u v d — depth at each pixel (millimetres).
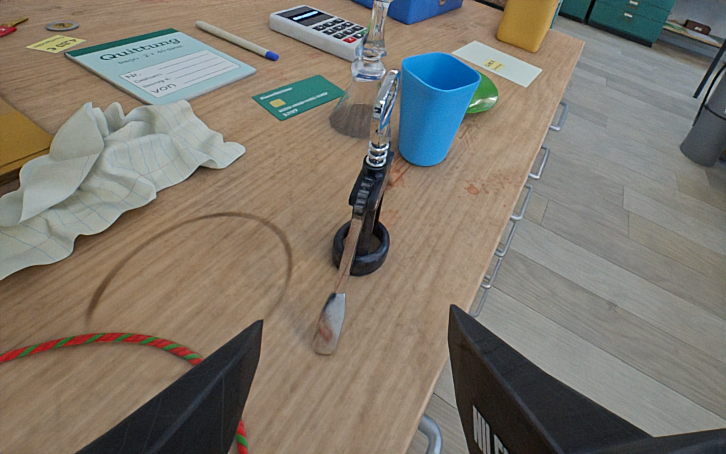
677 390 961
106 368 165
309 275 229
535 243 1303
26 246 200
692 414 916
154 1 507
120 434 52
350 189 300
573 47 787
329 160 323
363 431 169
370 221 222
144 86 338
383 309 222
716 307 1230
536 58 674
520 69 609
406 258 257
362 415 174
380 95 183
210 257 223
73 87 321
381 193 222
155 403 59
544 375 70
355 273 234
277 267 228
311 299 217
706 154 2050
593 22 4321
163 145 275
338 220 271
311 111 378
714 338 1124
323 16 549
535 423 57
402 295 233
